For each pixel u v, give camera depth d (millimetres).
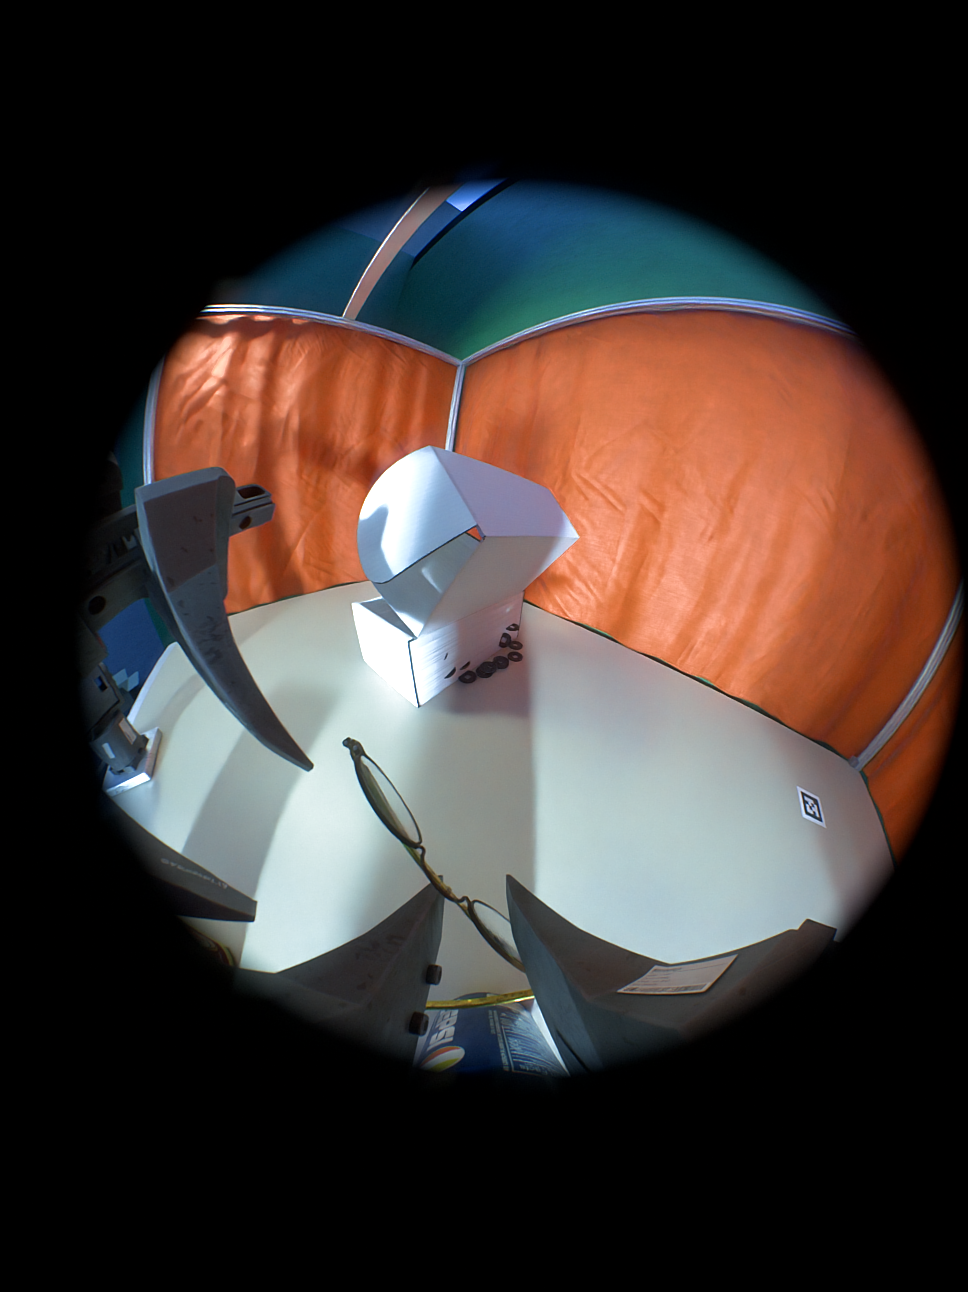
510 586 314
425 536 131
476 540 145
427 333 558
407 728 234
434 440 615
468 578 187
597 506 441
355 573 617
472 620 306
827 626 202
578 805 182
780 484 206
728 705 327
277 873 64
